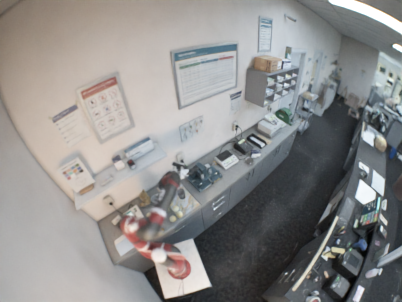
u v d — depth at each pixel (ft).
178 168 4.089
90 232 3.774
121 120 3.793
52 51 1.805
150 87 3.855
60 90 2.378
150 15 2.718
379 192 4.335
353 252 2.773
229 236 7.177
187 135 5.622
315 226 6.779
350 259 2.663
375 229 2.928
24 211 1.439
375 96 15.980
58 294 1.072
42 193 2.301
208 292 5.322
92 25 2.083
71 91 2.575
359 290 1.841
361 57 12.709
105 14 2.103
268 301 4.423
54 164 2.983
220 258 6.433
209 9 3.419
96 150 3.714
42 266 1.175
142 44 3.067
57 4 1.227
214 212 6.622
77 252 2.455
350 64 14.851
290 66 6.135
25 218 1.387
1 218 0.802
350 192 4.751
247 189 7.895
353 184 4.979
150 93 3.951
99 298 1.943
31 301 0.494
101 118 3.394
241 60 5.315
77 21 1.806
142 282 4.772
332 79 18.077
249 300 4.885
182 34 3.501
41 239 1.547
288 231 6.974
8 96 1.435
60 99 2.472
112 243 4.284
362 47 11.686
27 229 1.310
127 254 4.062
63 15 1.500
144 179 5.415
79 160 3.173
